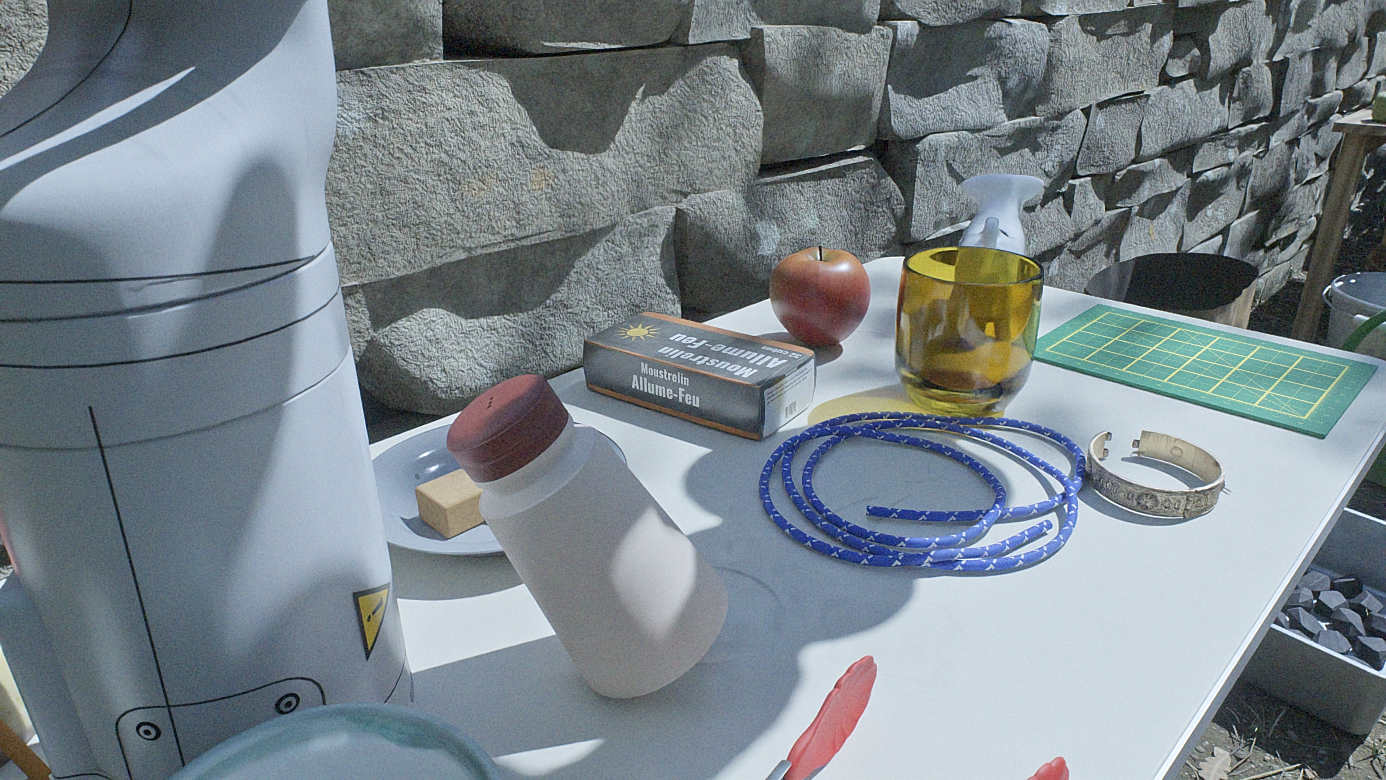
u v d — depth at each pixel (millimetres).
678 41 736
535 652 349
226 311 206
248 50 210
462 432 285
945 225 1112
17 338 191
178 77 207
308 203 224
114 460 204
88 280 188
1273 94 1941
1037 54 1124
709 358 527
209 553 220
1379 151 2955
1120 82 1379
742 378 500
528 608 373
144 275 193
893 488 456
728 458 487
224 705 236
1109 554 402
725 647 350
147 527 212
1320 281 1955
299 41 213
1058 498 434
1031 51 1112
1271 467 470
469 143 605
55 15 234
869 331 658
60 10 233
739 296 848
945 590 380
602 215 709
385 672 276
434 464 465
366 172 564
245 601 229
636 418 533
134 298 193
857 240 977
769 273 856
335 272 246
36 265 185
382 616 272
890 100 947
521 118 640
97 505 208
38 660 233
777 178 856
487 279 668
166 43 213
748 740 307
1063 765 264
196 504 215
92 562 214
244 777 213
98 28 223
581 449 295
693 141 759
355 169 559
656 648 304
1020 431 511
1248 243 2165
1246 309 1157
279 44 212
